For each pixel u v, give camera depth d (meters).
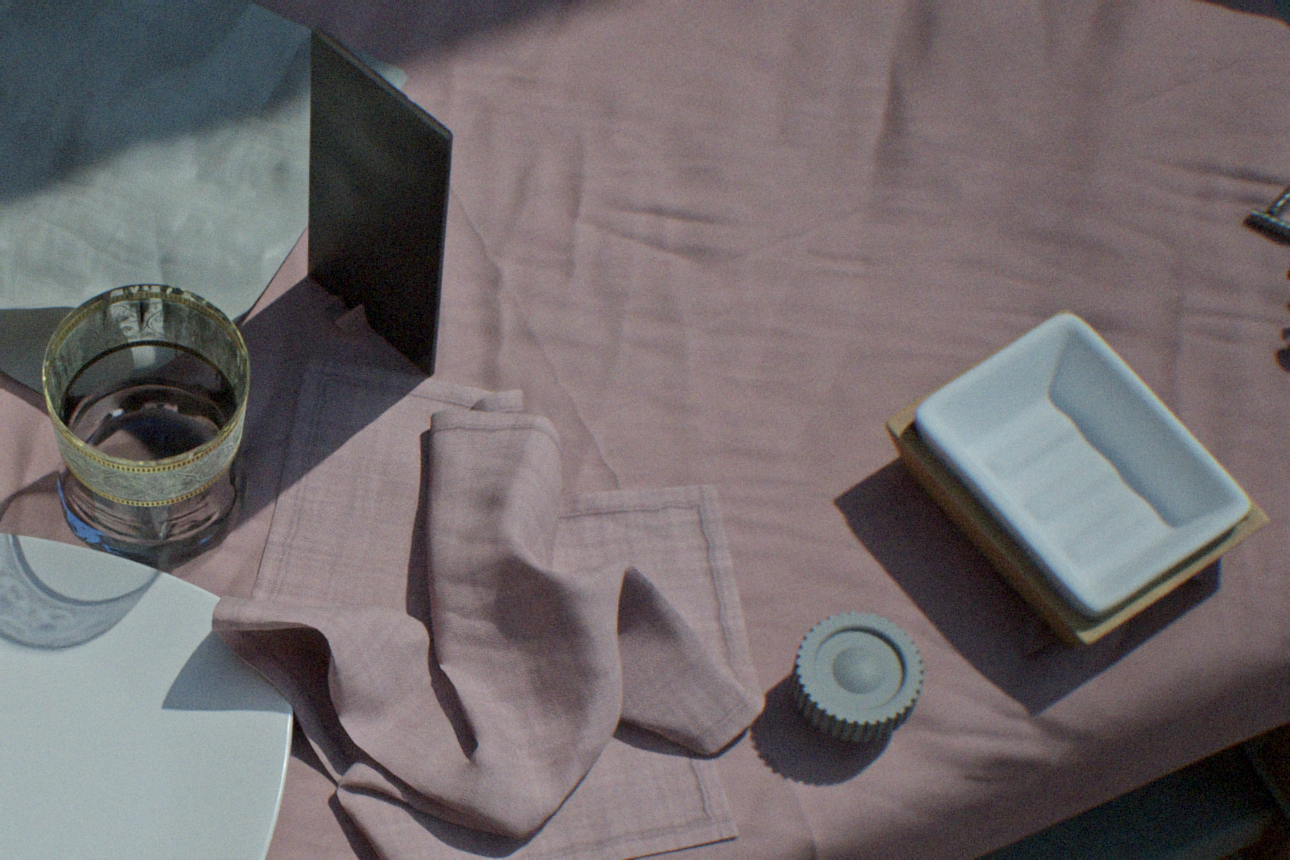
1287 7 1.579
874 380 1.491
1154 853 1.820
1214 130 1.547
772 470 1.472
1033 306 1.507
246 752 1.401
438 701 1.410
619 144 1.551
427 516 1.449
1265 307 1.504
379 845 1.384
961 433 1.442
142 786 1.402
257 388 1.497
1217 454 1.471
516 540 1.393
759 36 1.577
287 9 1.590
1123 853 1.820
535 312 1.511
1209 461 1.412
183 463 1.376
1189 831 1.825
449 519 1.436
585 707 1.390
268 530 1.464
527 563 1.387
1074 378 1.450
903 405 1.485
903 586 1.445
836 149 1.547
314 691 1.415
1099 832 1.826
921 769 1.405
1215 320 1.501
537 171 1.546
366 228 1.449
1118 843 1.823
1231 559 1.441
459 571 1.412
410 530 1.460
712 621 1.438
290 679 1.410
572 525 1.460
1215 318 1.502
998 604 1.440
